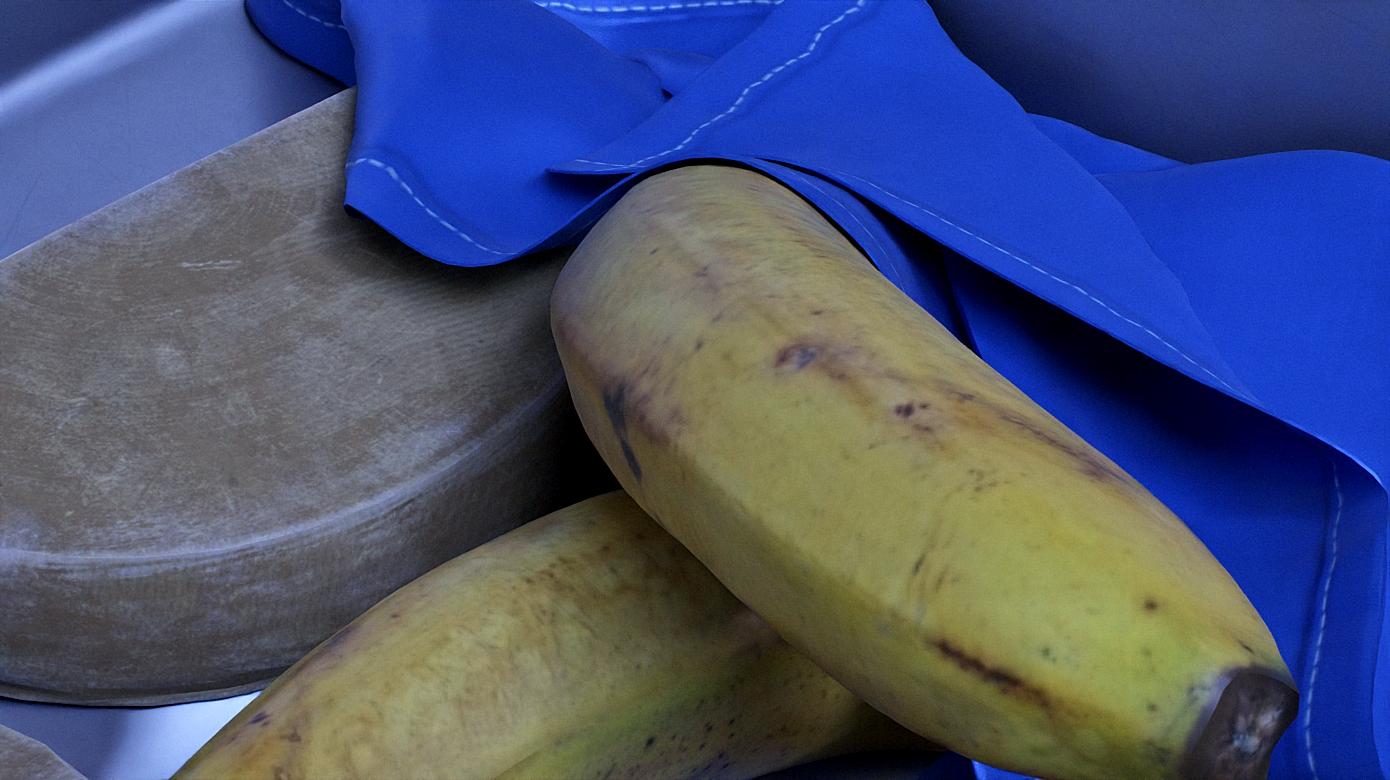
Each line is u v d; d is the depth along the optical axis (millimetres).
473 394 403
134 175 480
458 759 340
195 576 380
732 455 319
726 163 404
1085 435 391
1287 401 410
